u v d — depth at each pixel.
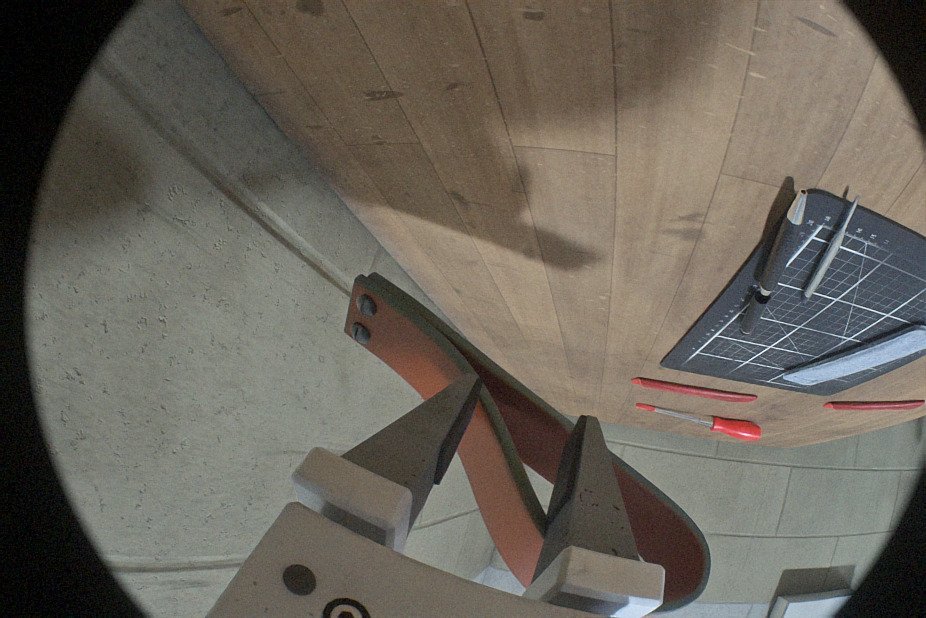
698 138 0.127
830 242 0.137
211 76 0.137
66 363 0.092
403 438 0.101
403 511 0.079
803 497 0.791
